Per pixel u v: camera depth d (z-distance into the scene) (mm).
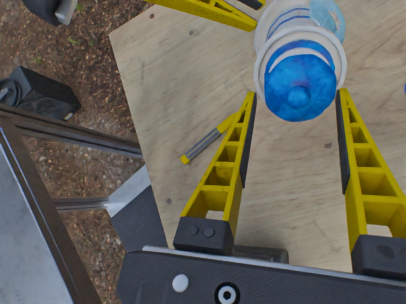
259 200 386
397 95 341
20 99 1333
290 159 377
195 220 117
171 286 95
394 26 350
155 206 1086
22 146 575
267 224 379
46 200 530
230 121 399
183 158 418
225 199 130
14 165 523
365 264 95
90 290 476
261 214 383
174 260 101
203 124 427
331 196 355
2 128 565
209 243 109
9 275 487
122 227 1129
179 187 430
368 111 350
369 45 358
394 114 340
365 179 122
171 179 436
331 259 348
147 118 463
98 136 849
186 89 443
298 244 363
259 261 107
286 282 89
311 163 367
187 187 426
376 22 358
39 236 473
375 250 96
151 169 451
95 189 1510
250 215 388
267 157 388
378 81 350
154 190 445
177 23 461
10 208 503
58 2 158
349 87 361
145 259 104
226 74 422
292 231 367
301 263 359
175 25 462
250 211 389
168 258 102
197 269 97
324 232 354
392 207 109
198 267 97
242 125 154
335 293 85
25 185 512
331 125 363
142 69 477
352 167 121
